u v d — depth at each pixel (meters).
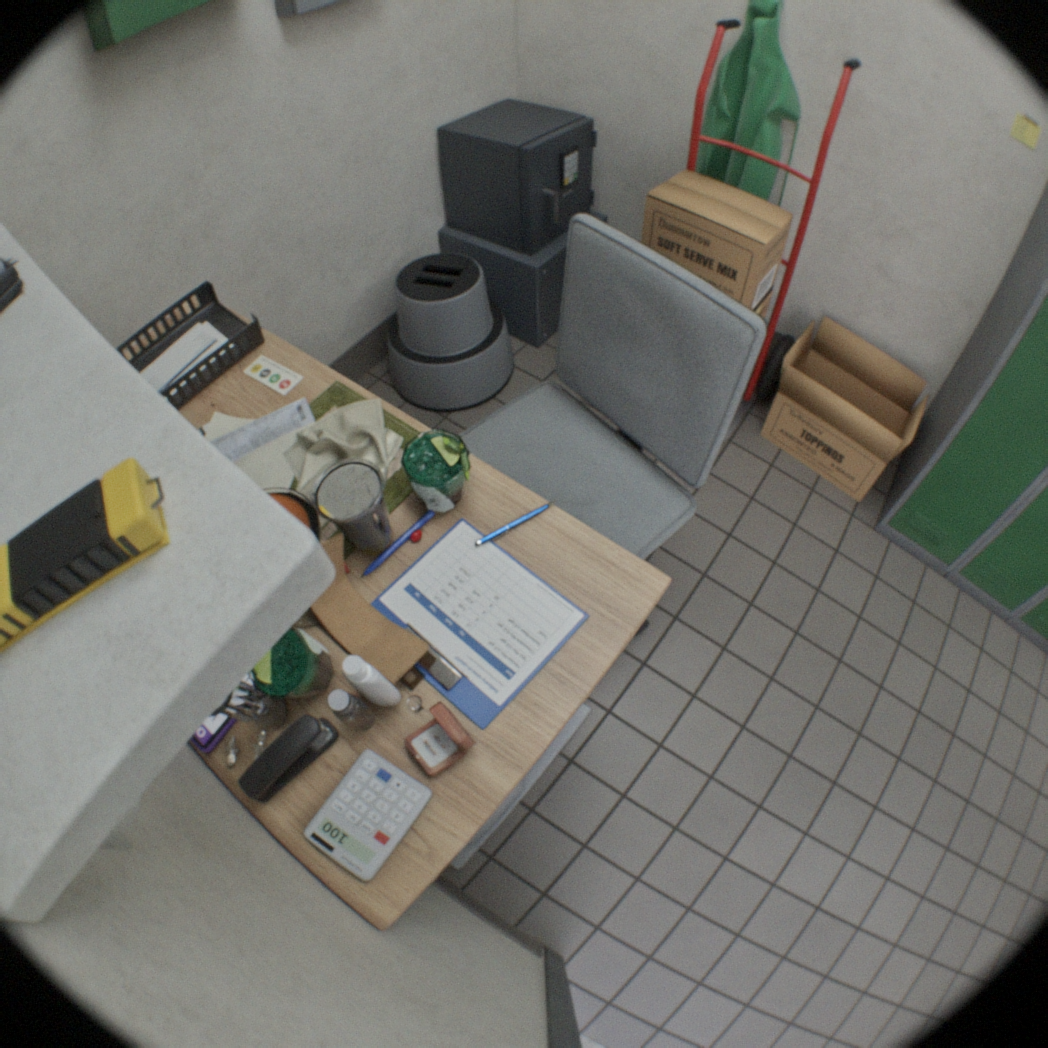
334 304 1.745
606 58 1.481
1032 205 0.945
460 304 1.666
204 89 0.952
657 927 1.119
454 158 1.647
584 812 1.289
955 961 0.909
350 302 1.797
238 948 0.312
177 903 0.306
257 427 0.968
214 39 0.873
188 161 1.050
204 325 1.130
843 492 1.733
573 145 1.613
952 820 1.157
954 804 1.181
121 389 0.284
